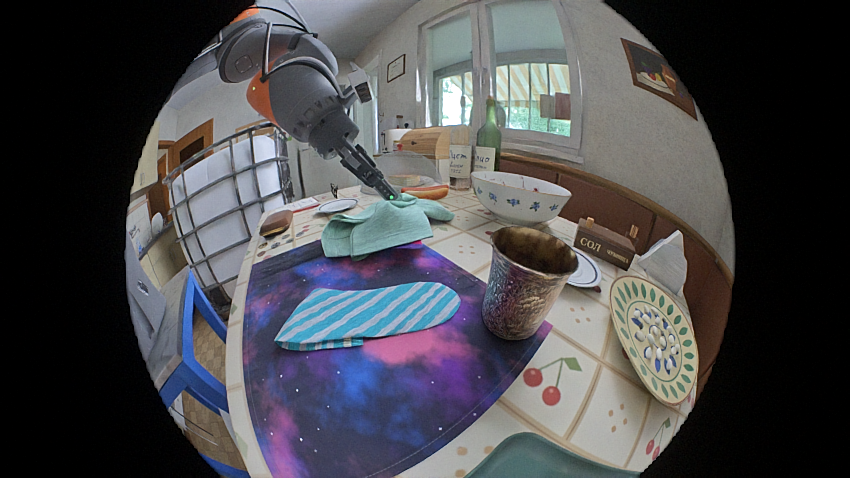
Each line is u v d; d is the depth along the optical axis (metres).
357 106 2.188
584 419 0.069
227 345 0.104
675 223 0.277
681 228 0.249
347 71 1.809
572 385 0.098
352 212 0.426
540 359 0.126
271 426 0.060
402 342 0.146
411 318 0.166
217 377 0.433
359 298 0.182
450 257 0.262
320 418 0.081
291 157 2.015
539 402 0.094
